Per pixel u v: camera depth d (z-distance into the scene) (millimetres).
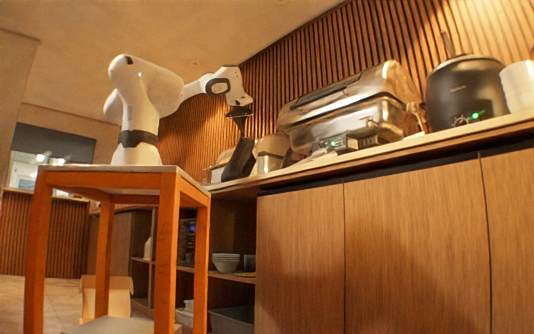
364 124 1222
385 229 914
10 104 2148
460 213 751
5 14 1987
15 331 1357
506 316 604
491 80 879
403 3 1661
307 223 1154
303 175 1195
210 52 2693
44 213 697
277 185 1501
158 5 2087
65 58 2679
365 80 1201
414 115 1298
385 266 888
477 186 729
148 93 960
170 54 2712
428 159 902
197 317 931
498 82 875
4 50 2151
